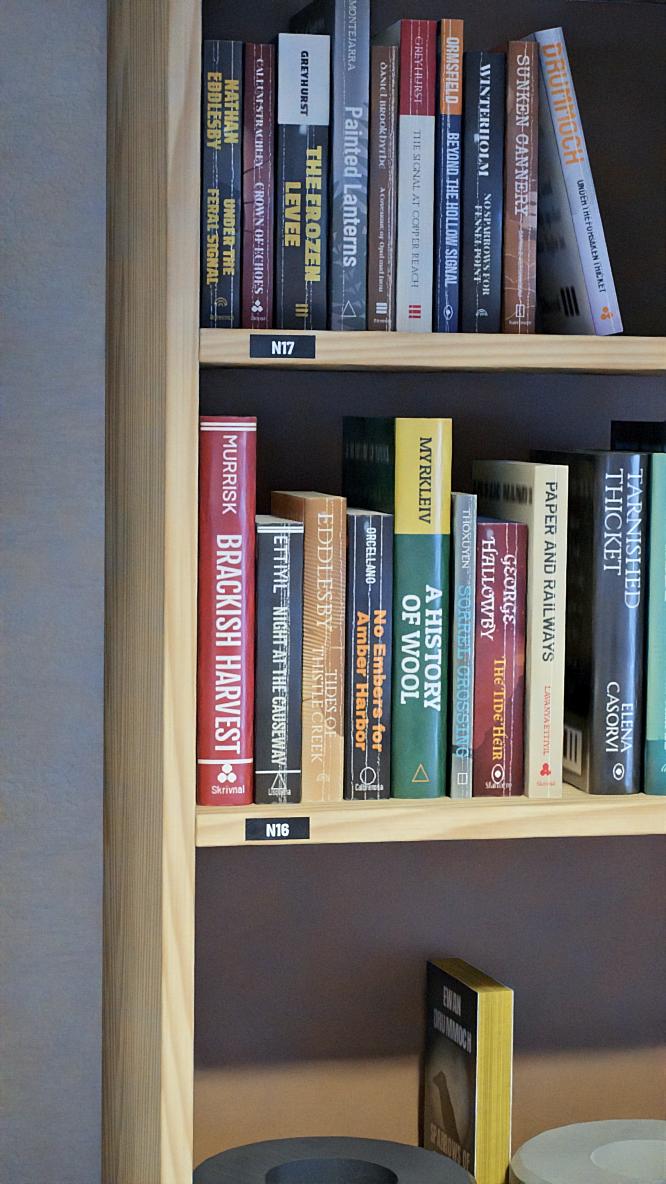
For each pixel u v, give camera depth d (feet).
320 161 4.820
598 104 5.783
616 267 5.825
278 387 5.670
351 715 4.930
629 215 5.822
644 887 5.968
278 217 4.811
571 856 5.920
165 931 4.762
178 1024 4.783
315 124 4.812
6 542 5.598
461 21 4.843
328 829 4.817
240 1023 5.773
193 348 4.682
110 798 5.545
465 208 4.872
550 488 4.955
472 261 4.884
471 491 5.792
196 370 4.687
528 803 4.936
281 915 5.774
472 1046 5.526
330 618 4.901
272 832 4.792
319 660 4.903
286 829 4.798
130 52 5.149
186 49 4.633
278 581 4.850
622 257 5.826
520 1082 5.938
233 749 4.848
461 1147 5.604
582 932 5.942
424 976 5.863
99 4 5.546
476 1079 5.504
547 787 5.005
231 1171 5.364
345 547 4.896
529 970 5.920
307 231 4.826
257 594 4.845
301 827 4.804
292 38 4.789
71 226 5.572
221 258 4.789
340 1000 5.822
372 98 4.826
